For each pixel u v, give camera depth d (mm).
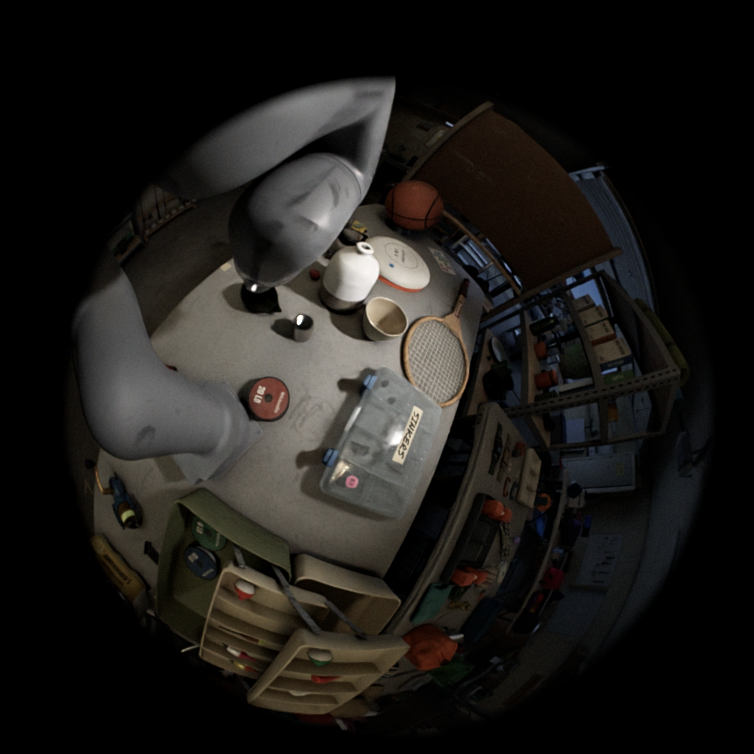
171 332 195
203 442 142
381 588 251
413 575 930
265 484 272
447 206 643
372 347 424
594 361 435
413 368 472
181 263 569
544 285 623
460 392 523
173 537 118
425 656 204
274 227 54
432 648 225
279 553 204
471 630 366
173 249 476
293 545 268
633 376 295
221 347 261
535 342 956
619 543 1072
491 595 518
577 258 394
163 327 181
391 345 451
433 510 1318
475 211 506
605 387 364
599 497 2090
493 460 577
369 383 347
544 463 2383
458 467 1511
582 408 3499
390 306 400
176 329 203
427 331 508
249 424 272
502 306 872
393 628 312
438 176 404
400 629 309
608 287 455
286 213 51
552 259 494
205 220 608
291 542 268
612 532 1402
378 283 470
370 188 1859
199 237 620
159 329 175
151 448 55
